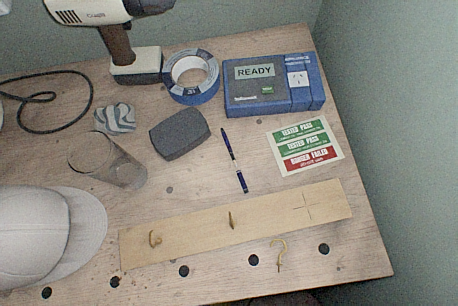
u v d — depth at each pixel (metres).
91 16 0.391
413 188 0.359
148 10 0.395
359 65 0.443
